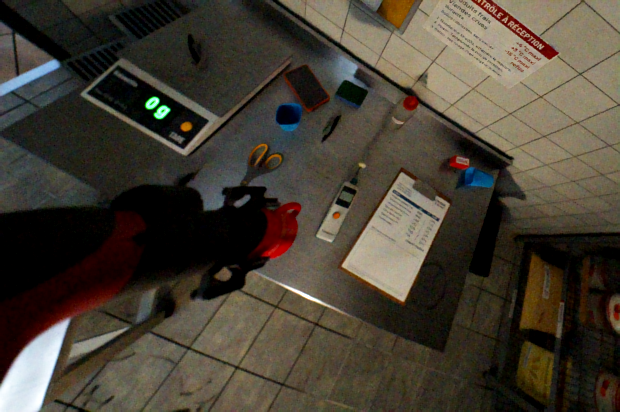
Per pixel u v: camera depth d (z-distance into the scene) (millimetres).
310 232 663
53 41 945
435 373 1203
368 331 1167
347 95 882
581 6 537
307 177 725
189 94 608
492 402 1158
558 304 1433
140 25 995
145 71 582
